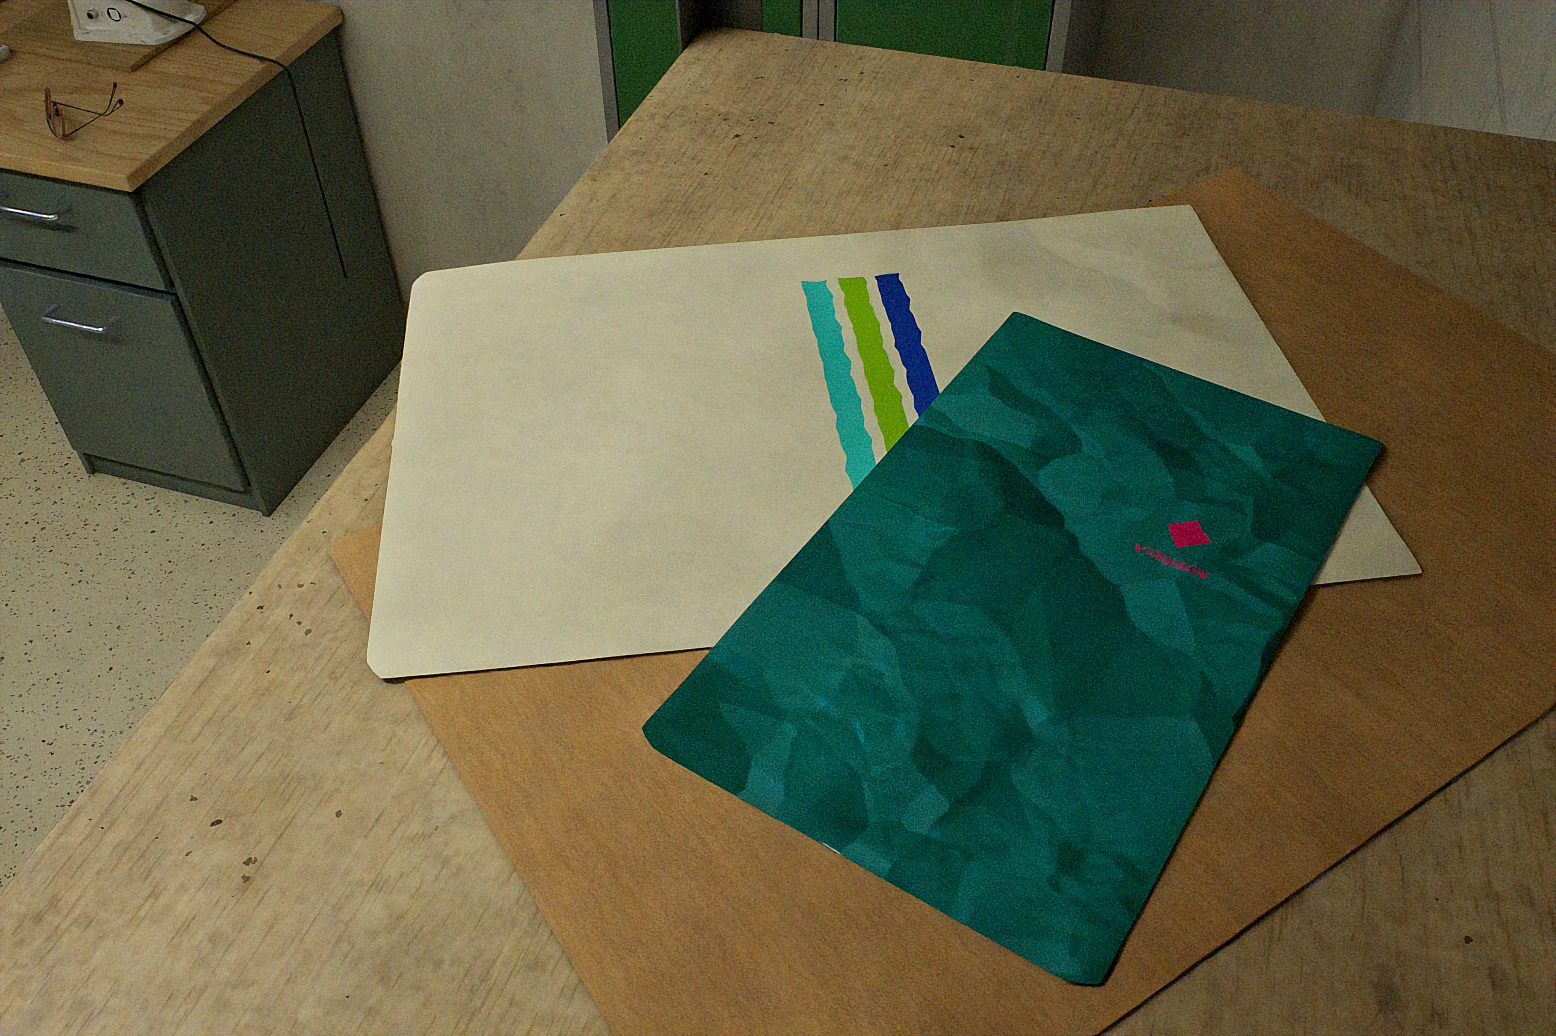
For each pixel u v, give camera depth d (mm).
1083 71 1890
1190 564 446
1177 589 438
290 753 400
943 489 473
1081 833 376
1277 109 667
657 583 444
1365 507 466
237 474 2458
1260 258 575
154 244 2131
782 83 690
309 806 387
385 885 369
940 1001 343
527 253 584
